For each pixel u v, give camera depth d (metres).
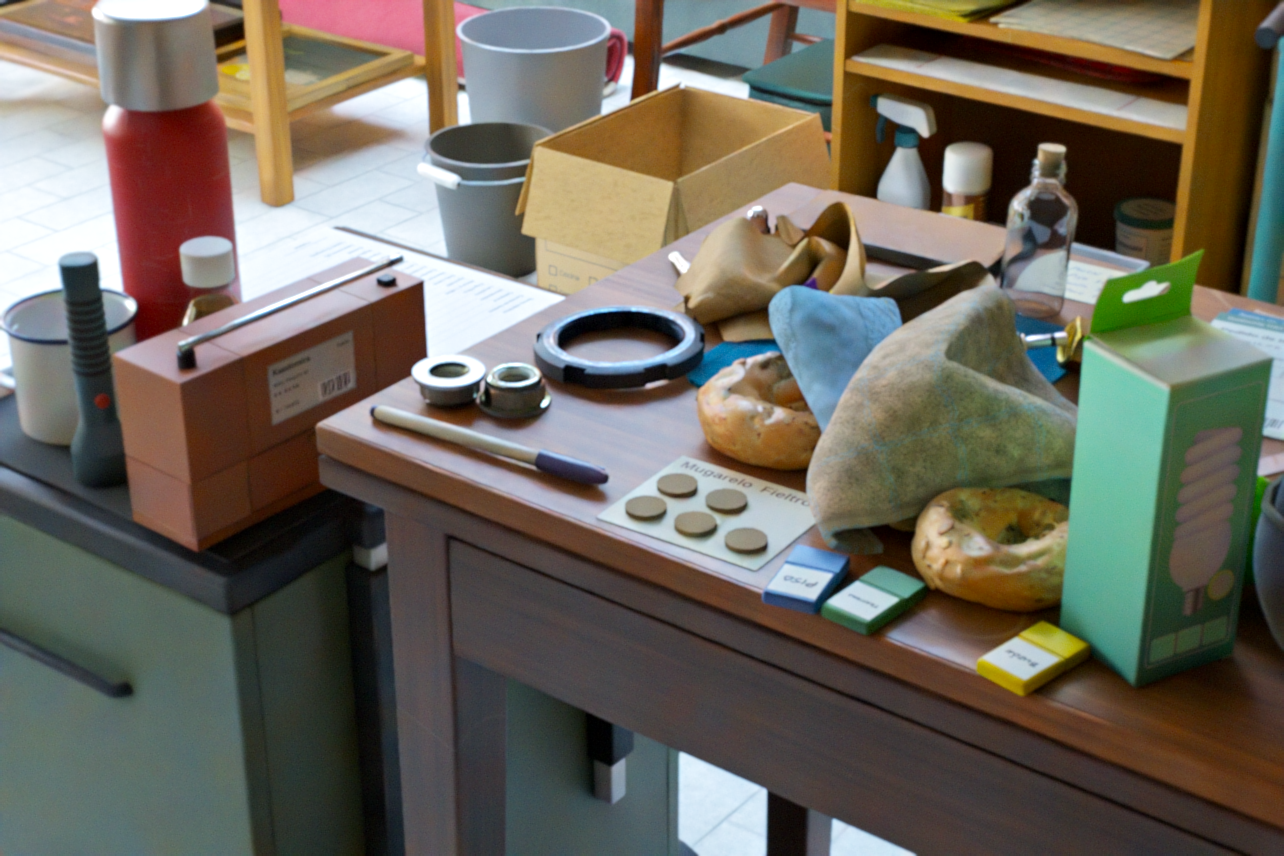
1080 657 1.000
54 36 3.806
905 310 1.336
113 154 1.451
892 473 1.088
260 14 3.403
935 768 1.054
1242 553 0.982
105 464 1.414
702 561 1.083
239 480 1.349
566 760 1.684
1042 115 3.254
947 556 1.040
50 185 3.643
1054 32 2.862
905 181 3.094
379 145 3.816
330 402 1.391
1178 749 0.944
